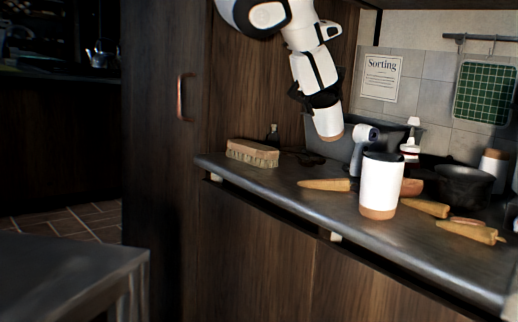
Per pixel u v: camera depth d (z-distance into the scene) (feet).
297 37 2.400
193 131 3.088
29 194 7.159
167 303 3.692
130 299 1.792
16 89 6.677
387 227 2.066
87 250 1.784
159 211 3.633
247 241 2.728
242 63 3.185
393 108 4.167
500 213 2.632
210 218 3.034
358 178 3.018
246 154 2.933
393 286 1.928
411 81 3.996
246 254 2.750
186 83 3.095
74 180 7.714
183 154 3.230
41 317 1.316
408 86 4.024
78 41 22.253
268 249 2.575
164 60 3.306
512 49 3.363
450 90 3.727
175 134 3.292
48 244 1.787
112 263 1.707
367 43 4.365
